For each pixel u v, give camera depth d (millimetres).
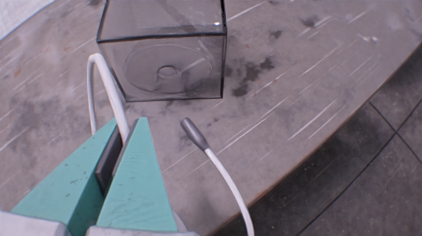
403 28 271
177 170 203
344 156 1107
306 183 1061
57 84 232
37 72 237
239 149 211
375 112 1195
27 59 244
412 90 1253
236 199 192
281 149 211
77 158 87
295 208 1021
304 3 277
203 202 194
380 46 257
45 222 60
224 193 197
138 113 221
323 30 262
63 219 64
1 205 184
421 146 1127
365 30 265
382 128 1162
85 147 92
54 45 251
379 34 264
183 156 208
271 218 1006
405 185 1052
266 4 274
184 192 197
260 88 232
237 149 211
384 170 1081
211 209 192
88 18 265
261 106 226
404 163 1093
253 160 207
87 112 221
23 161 201
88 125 216
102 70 107
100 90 229
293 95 230
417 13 286
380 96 1231
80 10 270
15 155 203
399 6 288
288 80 236
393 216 998
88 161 86
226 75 237
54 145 208
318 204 1027
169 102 226
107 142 96
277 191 1048
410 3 293
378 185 1055
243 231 986
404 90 1251
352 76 240
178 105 225
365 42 258
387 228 978
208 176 202
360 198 1034
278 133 216
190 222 188
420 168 1082
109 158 92
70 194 73
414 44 262
